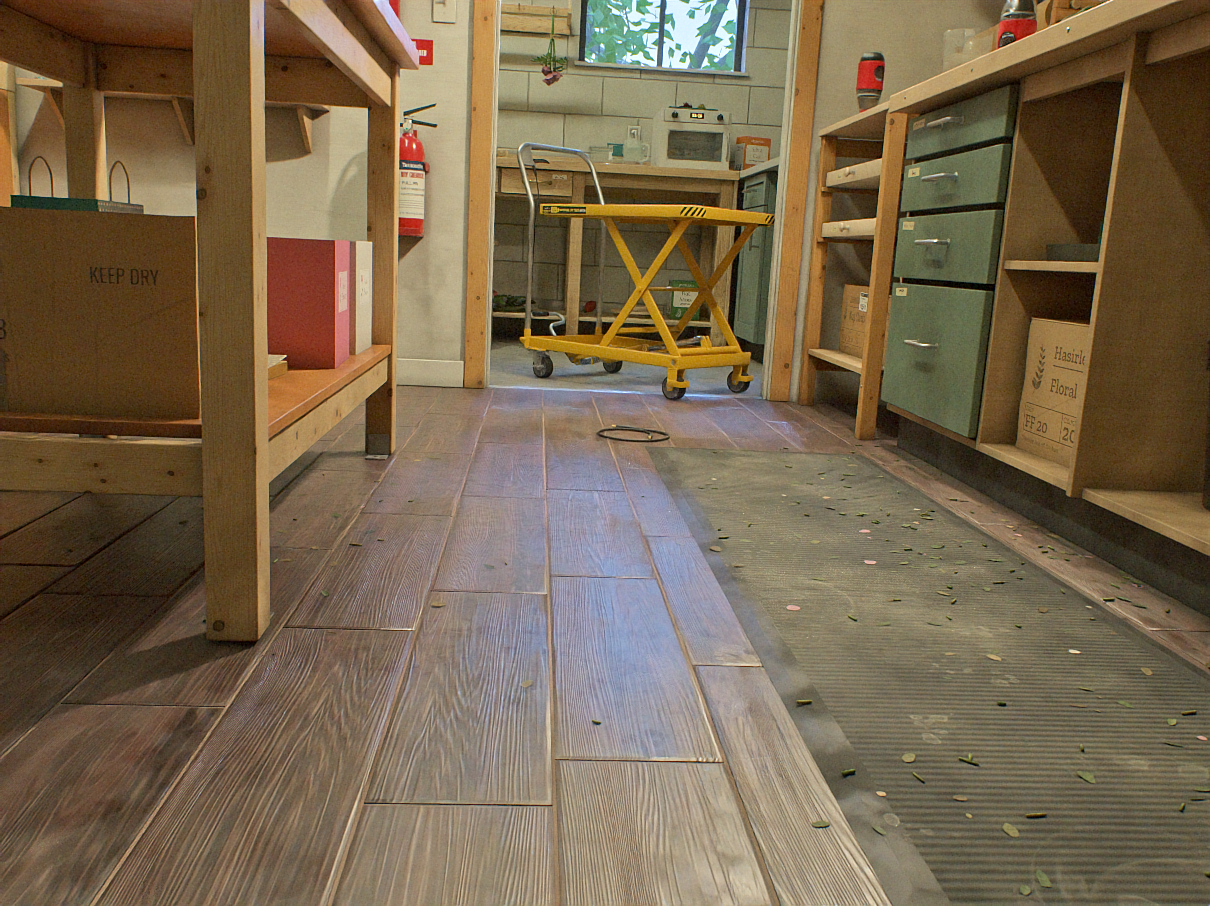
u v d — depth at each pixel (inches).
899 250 103.77
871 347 109.85
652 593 57.44
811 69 131.05
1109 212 66.02
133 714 39.93
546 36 214.18
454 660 46.73
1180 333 67.74
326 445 93.76
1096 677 48.26
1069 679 47.85
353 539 64.78
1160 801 37.04
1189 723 43.74
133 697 41.37
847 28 130.93
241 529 46.08
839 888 31.14
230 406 45.00
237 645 47.14
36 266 46.91
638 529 70.67
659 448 99.88
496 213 220.45
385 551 62.64
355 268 77.88
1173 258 66.73
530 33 213.86
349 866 30.97
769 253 181.04
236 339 44.46
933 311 94.29
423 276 133.52
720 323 146.26
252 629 47.01
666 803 35.47
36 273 46.97
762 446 104.82
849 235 120.14
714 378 162.08
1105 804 36.63
